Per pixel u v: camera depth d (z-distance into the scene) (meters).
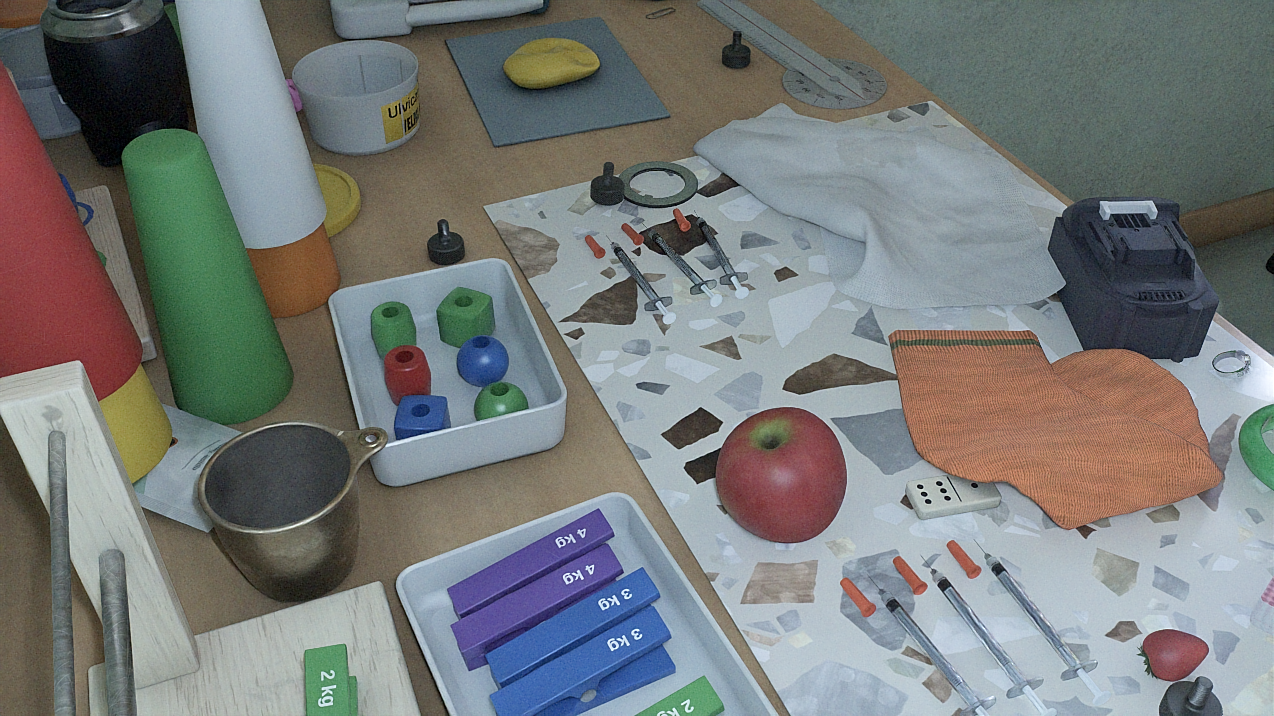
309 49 1.092
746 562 0.631
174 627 0.534
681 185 0.911
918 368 0.736
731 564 0.630
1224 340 0.768
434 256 0.834
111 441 0.474
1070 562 0.630
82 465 0.463
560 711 0.555
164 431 0.617
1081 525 0.640
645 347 0.766
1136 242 0.752
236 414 0.711
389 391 0.713
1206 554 0.634
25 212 0.506
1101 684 0.573
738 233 0.862
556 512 0.620
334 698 0.513
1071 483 0.637
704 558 0.633
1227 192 2.069
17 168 0.498
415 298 0.771
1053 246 0.808
